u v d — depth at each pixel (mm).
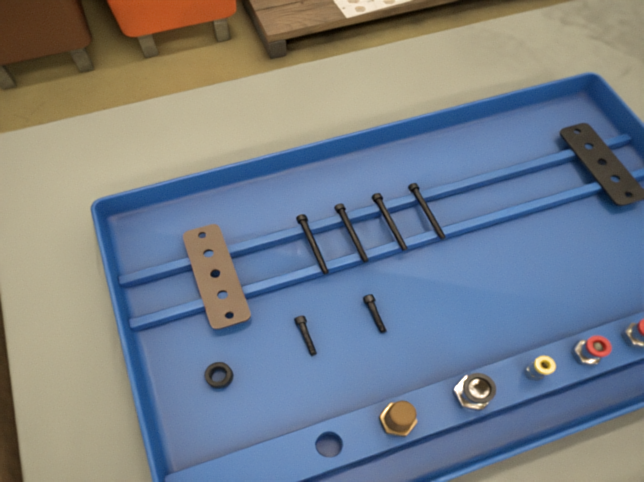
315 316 307
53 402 287
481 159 362
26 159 365
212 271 312
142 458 274
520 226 336
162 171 361
